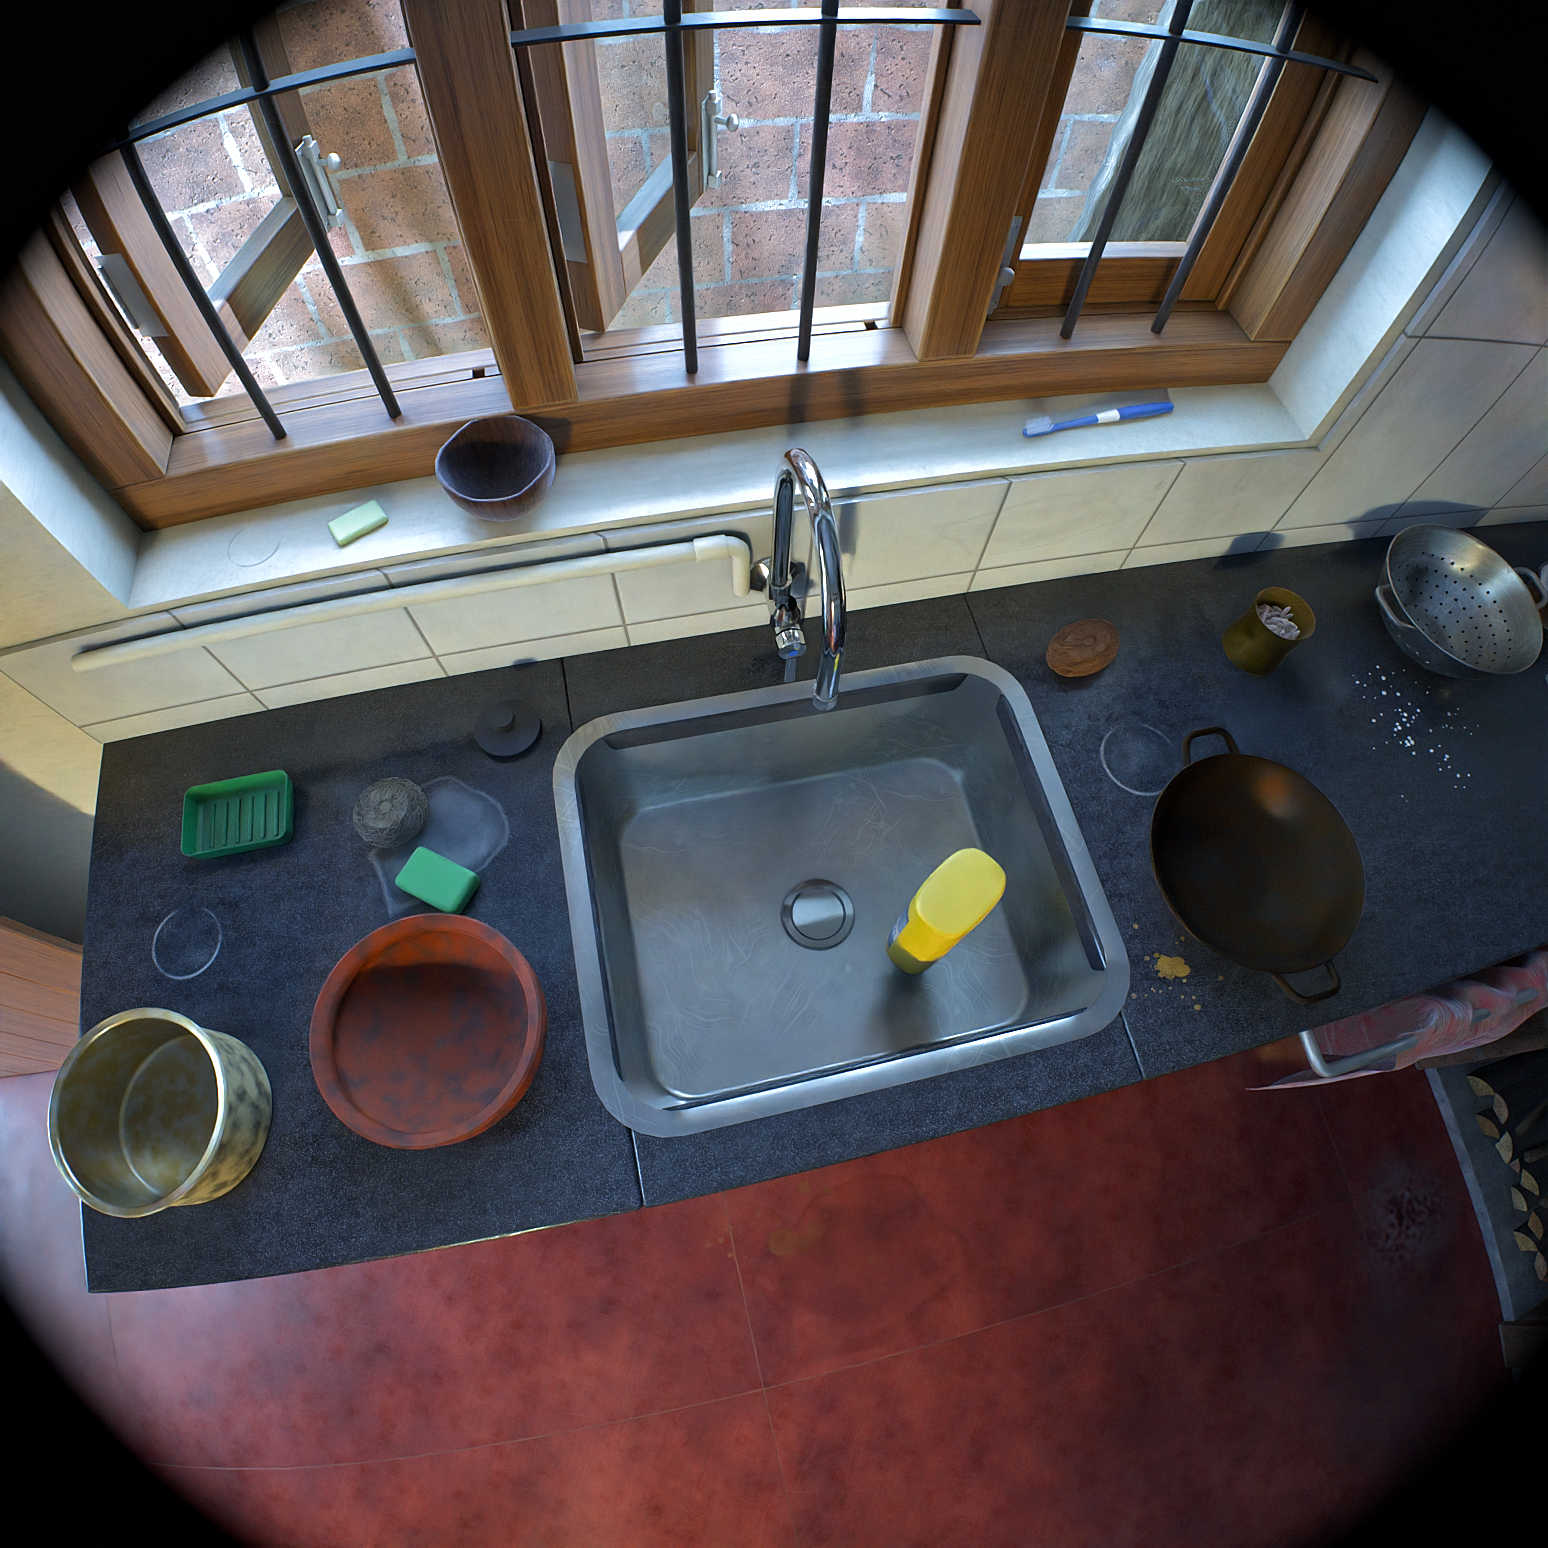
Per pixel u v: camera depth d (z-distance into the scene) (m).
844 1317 1.377
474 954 0.729
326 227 0.803
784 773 1.034
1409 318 0.689
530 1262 1.386
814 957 0.968
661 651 0.905
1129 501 0.863
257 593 0.700
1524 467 0.945
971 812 1.049
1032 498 0.825
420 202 1.547
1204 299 0.828
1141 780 0.869
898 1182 1.474
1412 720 0.922
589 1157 0.694
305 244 0.779
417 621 0.784
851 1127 0.715
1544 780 0.900
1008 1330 1.377
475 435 0.713
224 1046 0.660
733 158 1.623
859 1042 0.931
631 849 1.011
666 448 0.776
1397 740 0.909
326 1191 0.667
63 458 0.597
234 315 0.703
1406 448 0.866
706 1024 0.931
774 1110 0.717
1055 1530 1.239
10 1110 1.407
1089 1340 1.373
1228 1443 1.300
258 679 0.801
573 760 0.844
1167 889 0.793
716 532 0.769
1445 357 0.732
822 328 0.772
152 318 0.615
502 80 0.461
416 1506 1.205
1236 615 0.968
